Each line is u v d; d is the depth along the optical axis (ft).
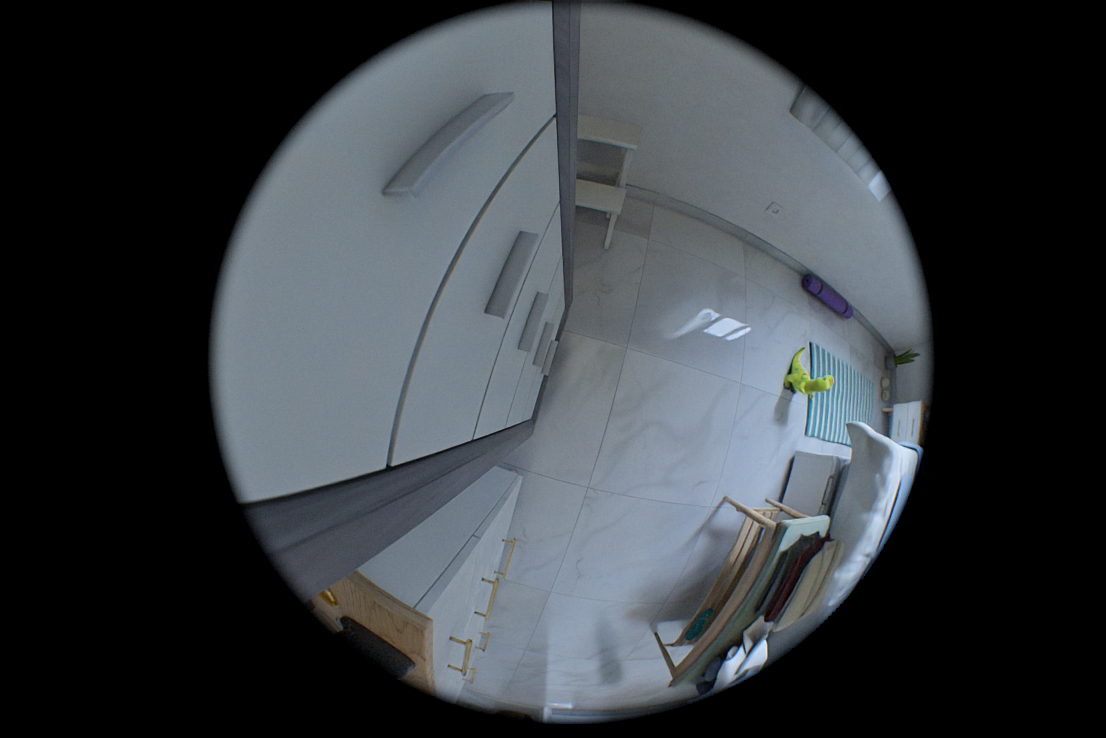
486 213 0.523
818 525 1.463
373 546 0.285
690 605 2.486
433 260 0.404
